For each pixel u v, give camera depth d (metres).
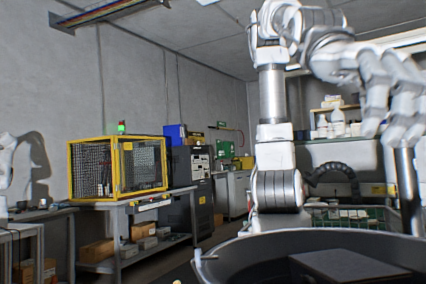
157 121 4.967
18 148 3.168
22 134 3.210
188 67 5.870
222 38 5.089
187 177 4.464
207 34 4.898
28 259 2.884
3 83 3.112
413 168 0.795
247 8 4.161
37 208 2.992
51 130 3.463
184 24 4.499
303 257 0.442
